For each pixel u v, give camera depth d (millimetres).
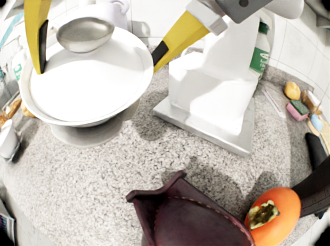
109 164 156
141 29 348
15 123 203
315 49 180
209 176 144
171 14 304
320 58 187
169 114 205
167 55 79
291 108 230
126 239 85
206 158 164
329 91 181
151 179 143
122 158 164
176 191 91
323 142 141
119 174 146
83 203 110
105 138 90
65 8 242
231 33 113
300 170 118
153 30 350
